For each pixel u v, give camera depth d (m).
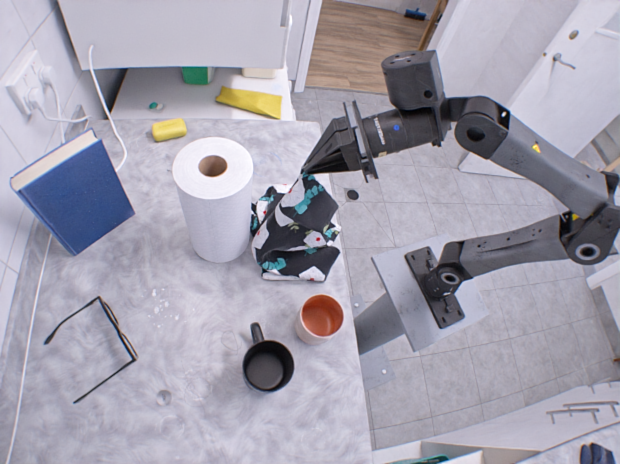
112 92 0.999
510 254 0.503
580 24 1.188
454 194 2.101
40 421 0.457
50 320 0.548
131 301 0.599
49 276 0.589
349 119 0.458
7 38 0.449
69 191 0.506
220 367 0.568
